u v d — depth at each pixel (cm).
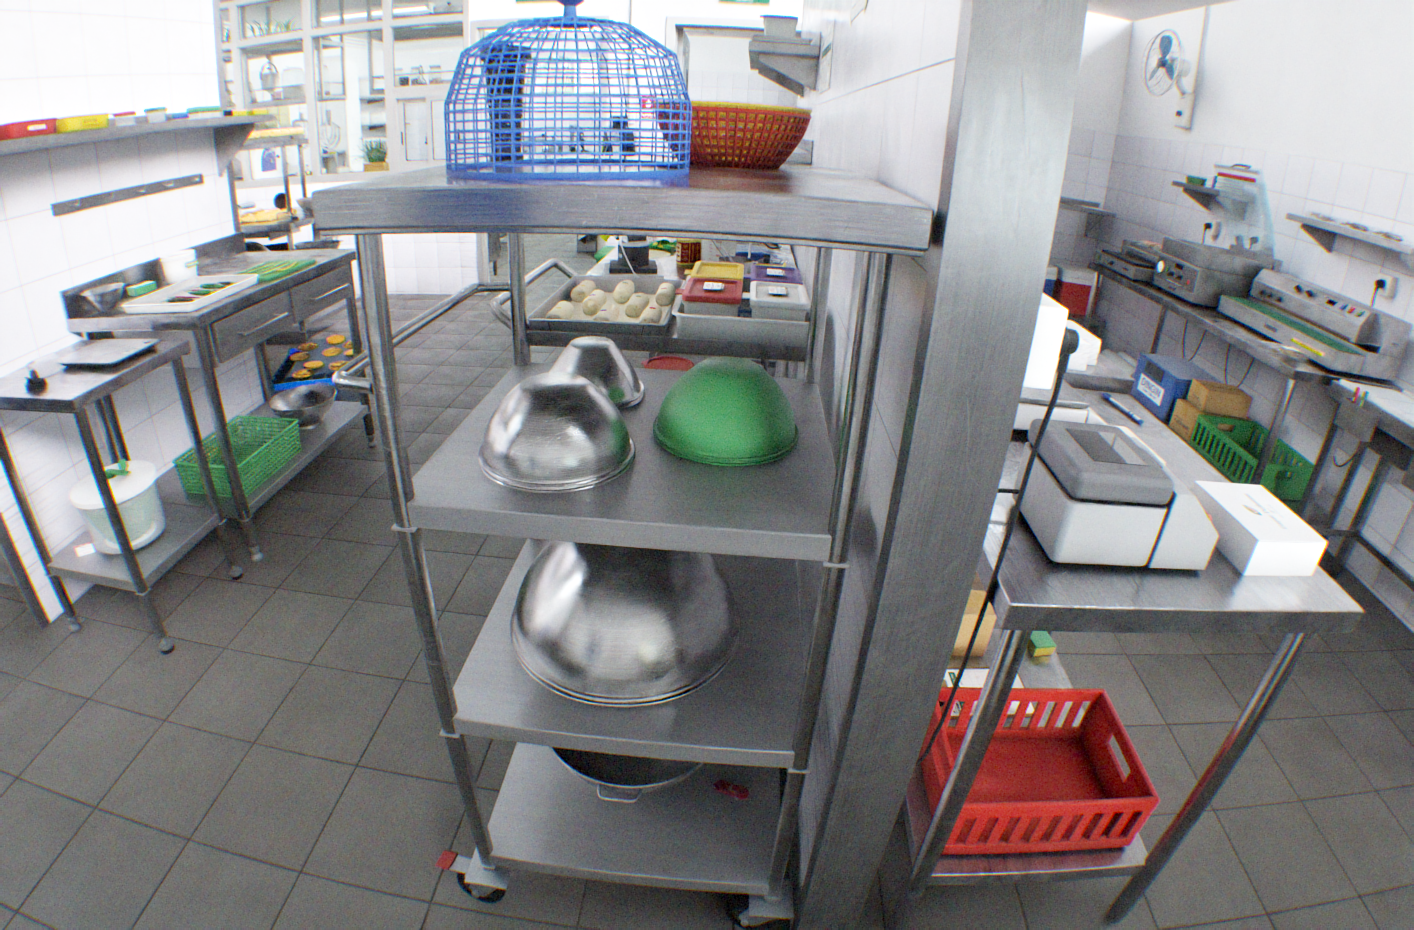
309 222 382.4
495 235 581.9
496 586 213.6
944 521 72.1
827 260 111.6
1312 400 267.4
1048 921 121.2
